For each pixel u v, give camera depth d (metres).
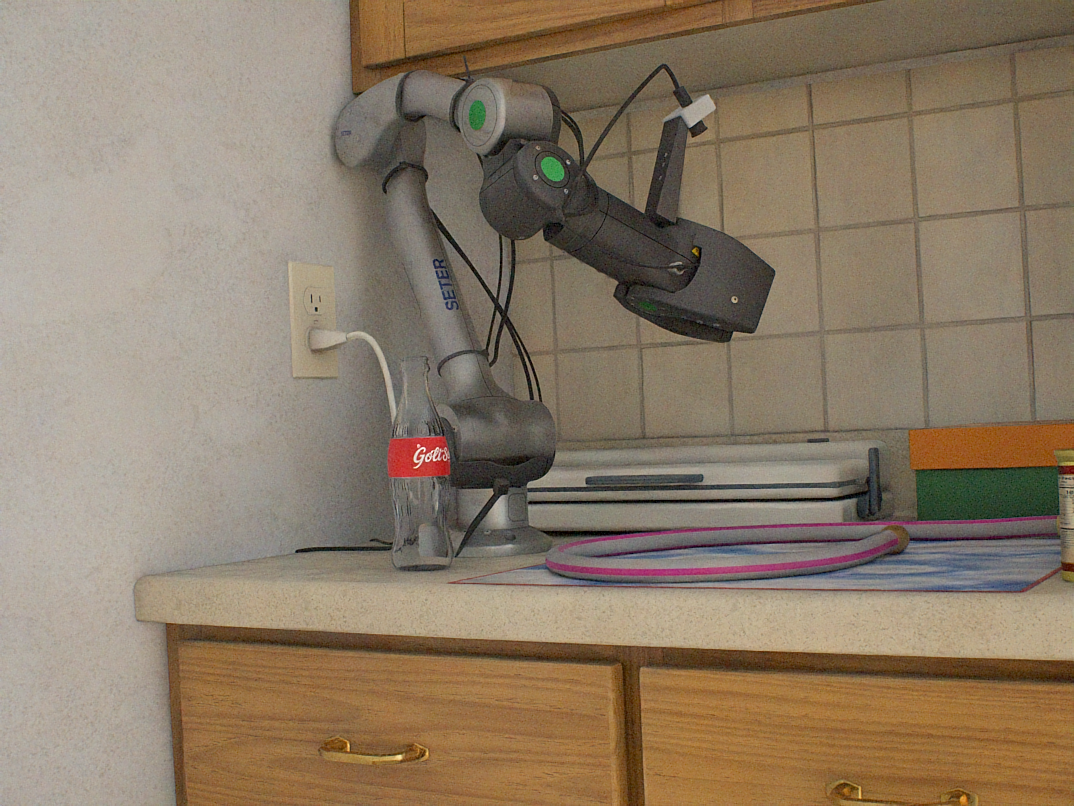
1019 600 0.870
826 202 1.578
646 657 1.034
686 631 0.979
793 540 1.273
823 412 1.584
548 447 1.352
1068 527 0.914
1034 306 1.466
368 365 1.548
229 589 1.190
